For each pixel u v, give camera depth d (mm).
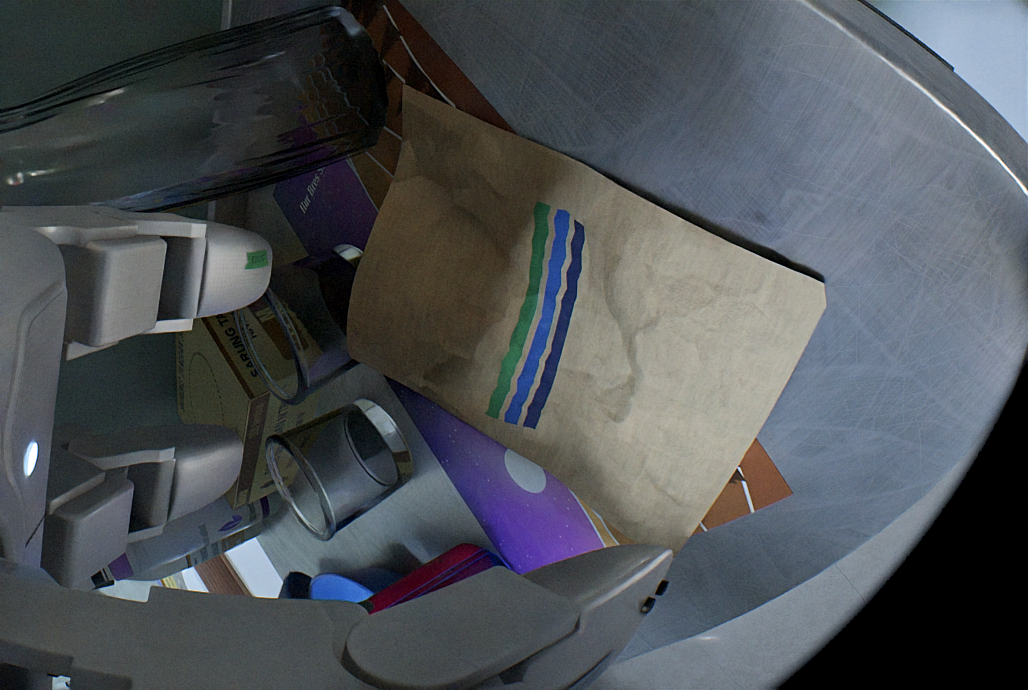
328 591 448
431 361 276
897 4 336
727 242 161
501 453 274
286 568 624
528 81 235
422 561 355
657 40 183
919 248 105
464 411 268
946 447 72
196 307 149
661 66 183
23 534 68
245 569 1793
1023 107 222
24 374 73
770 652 610
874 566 447
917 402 93
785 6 143
